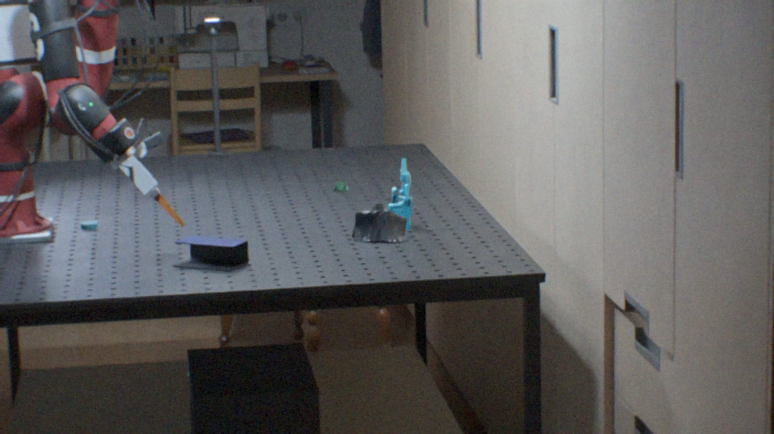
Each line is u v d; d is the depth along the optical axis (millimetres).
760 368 2974
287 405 4434
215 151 5546
